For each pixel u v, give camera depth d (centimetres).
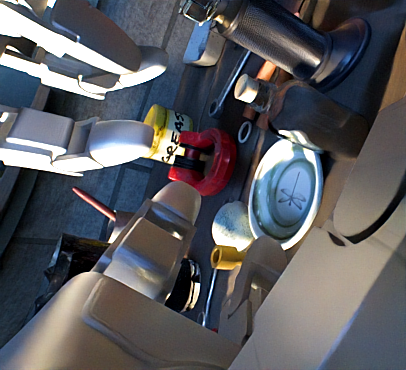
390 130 5.3
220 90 49.9
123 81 20.4
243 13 22.4
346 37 27.3
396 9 25.1
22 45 18.5
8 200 52.1
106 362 5.5
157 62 20.0
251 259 16.6
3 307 59.5
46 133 16.8
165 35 69.5
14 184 50.4
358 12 28.7
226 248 23.9
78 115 61.7
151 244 11.4
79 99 61.4
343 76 27.3
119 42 15.7
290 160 28.9
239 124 41.5
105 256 10.3
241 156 38.7
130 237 11.0
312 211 22.9
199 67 61.8
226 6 22.6
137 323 6.9
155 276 10.7
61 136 17.2
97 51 14.5
